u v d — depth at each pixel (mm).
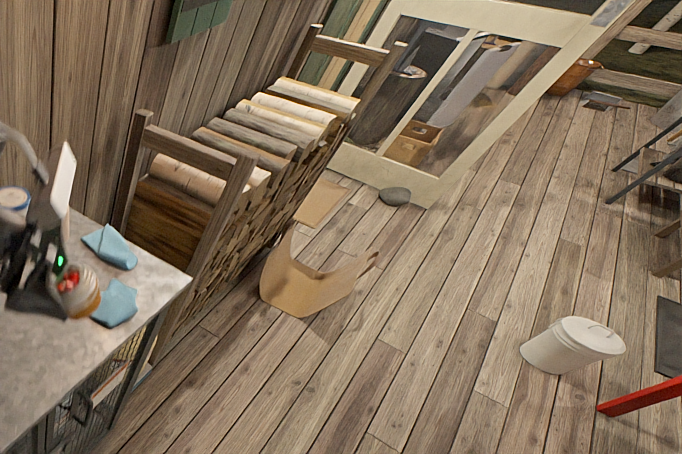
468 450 1509
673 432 1562
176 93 1226
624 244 2294
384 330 1876
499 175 2760
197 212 1189
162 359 1781
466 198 2578
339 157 2689
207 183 1163
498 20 1898
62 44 794
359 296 2015
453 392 1668
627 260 2206
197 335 1849
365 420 1584
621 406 1560
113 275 841
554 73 1855
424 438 1538
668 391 1445
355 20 2270
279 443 1521
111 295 772
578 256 2224
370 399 1644
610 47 4562
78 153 1050
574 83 3535
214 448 1508
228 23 1196
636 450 1520
